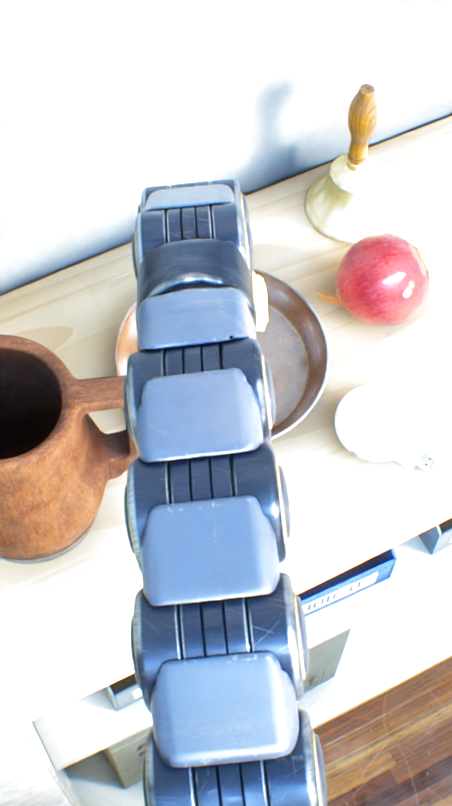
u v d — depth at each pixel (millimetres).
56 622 922
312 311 1025
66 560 946
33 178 958
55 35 839
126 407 519
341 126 1102
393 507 970
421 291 1002
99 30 855
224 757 443
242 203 651
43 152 938
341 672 1726
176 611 461
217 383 505
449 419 1008
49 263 1064
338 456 991
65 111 911
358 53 1022
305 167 1131
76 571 942
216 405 498
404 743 1763
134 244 601
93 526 960
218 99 986
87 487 880
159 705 450
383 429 966
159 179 1039
